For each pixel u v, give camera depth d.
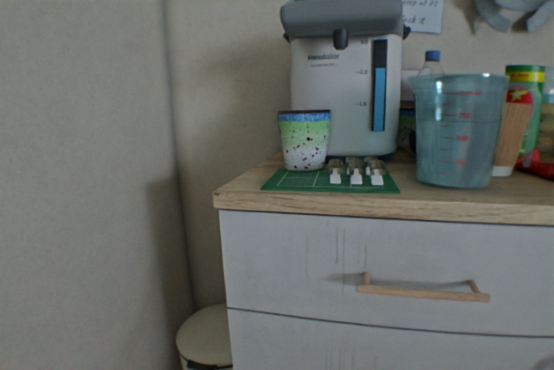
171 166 0.930
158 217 0.877
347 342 0.441
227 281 0.460
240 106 0.871
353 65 0.523
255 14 0.797
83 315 0.621
